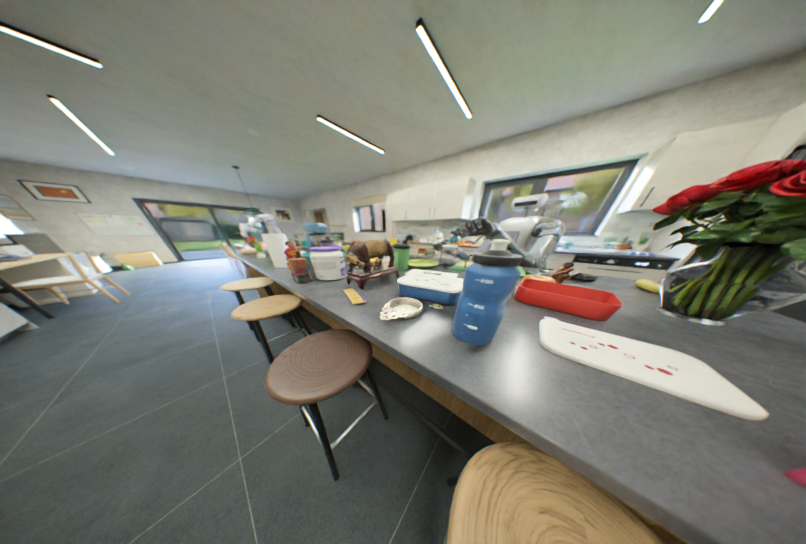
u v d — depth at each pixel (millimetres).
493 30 961
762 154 1035
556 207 1220
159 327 1504
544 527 221
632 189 1597
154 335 1389
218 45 1048
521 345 275
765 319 364
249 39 1014
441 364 234
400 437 711
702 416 170
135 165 2998
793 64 1079
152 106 1568
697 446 146
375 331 310
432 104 1520
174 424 753
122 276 3152
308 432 726
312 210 5796
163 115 1690
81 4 862
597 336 291
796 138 907
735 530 104
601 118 1590
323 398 394
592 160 1716
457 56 1104
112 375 1004
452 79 1252
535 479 264
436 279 485
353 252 508
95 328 1482
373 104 1525
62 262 2086
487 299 225
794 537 102
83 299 2098
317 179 3733
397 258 769
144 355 1166
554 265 1800
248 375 1011
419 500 544
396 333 305
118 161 2829
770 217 239
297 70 1207
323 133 1981
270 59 1131
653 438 151
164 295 2245
